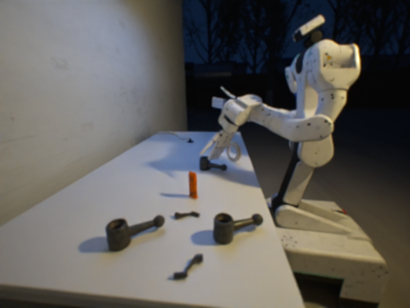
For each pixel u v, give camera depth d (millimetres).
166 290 374
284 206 1083
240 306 344
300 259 952
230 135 856
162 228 546
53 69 840
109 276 405
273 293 365
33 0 748
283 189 1108
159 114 2223
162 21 2272
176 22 2917
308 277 979
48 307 835
